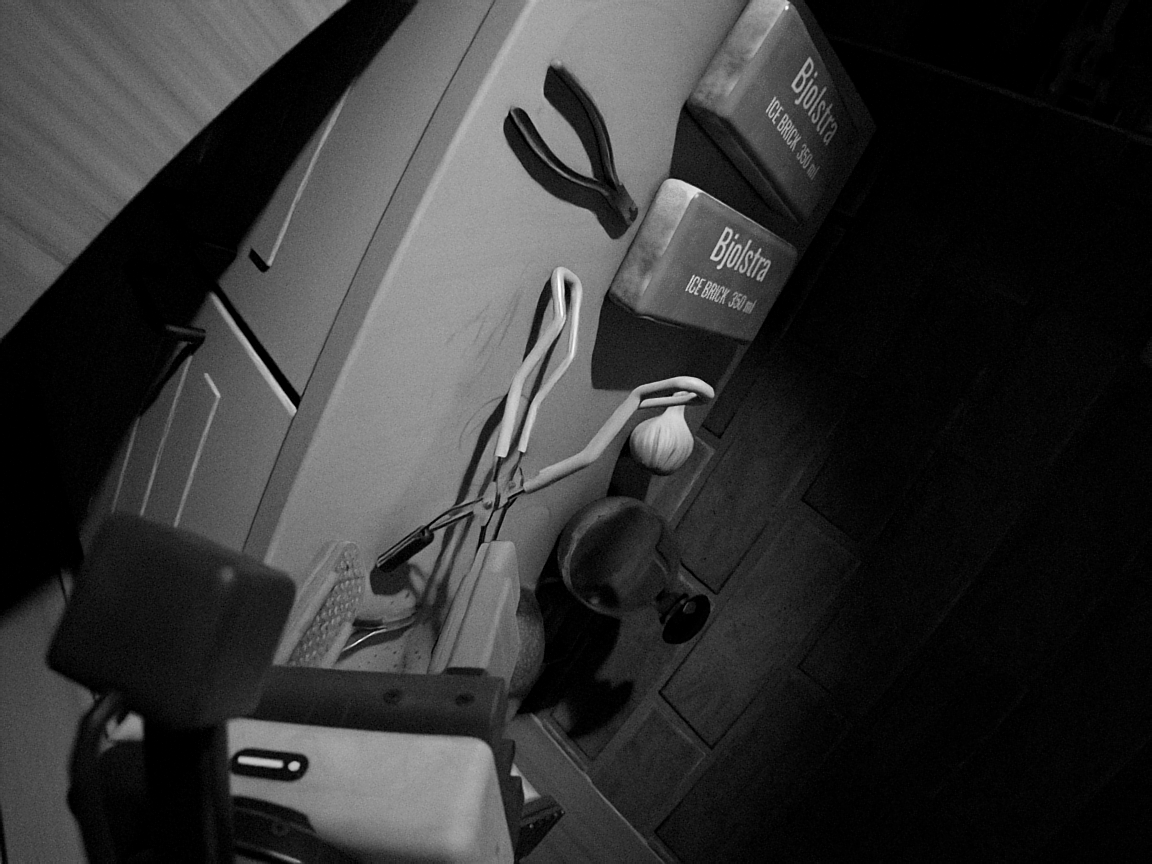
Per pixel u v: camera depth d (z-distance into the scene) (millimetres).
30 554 752
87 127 263
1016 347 503
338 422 362
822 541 584
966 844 478
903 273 561
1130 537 439
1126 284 453
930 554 528
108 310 665
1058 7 1873
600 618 716
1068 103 2089
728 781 609
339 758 138
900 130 568
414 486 431
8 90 237
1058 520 471
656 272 422
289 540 384
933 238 547
